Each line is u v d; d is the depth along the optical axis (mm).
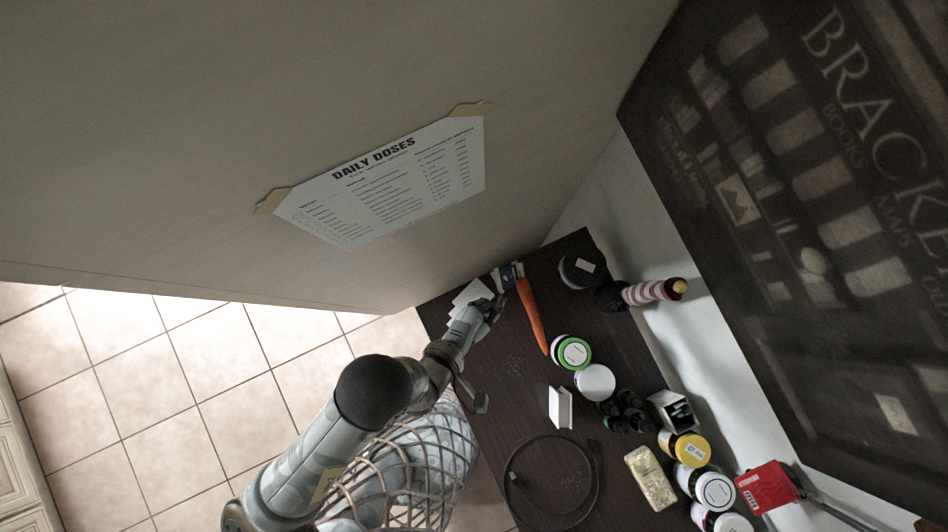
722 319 683
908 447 395
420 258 969
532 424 979
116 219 339
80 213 314
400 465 1017
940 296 306
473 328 734
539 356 993
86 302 1854
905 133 280
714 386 823
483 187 683
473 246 1121
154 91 245
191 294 557
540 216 1150
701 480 853
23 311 1853
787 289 451
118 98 239
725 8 366
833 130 325
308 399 1810
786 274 443
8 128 226
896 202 305
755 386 680
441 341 711
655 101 520
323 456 465
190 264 473
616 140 746
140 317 1847
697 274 693
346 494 874
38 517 1613
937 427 356
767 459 754
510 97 444
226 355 1829
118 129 258
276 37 248
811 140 346
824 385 465
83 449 1798
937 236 290
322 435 461
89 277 403
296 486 479
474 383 989
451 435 1381
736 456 875
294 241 545
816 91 324
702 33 402
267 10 229
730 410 805
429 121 416
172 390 1818
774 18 329
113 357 1834
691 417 900
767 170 403
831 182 346
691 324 795
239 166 347
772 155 390
